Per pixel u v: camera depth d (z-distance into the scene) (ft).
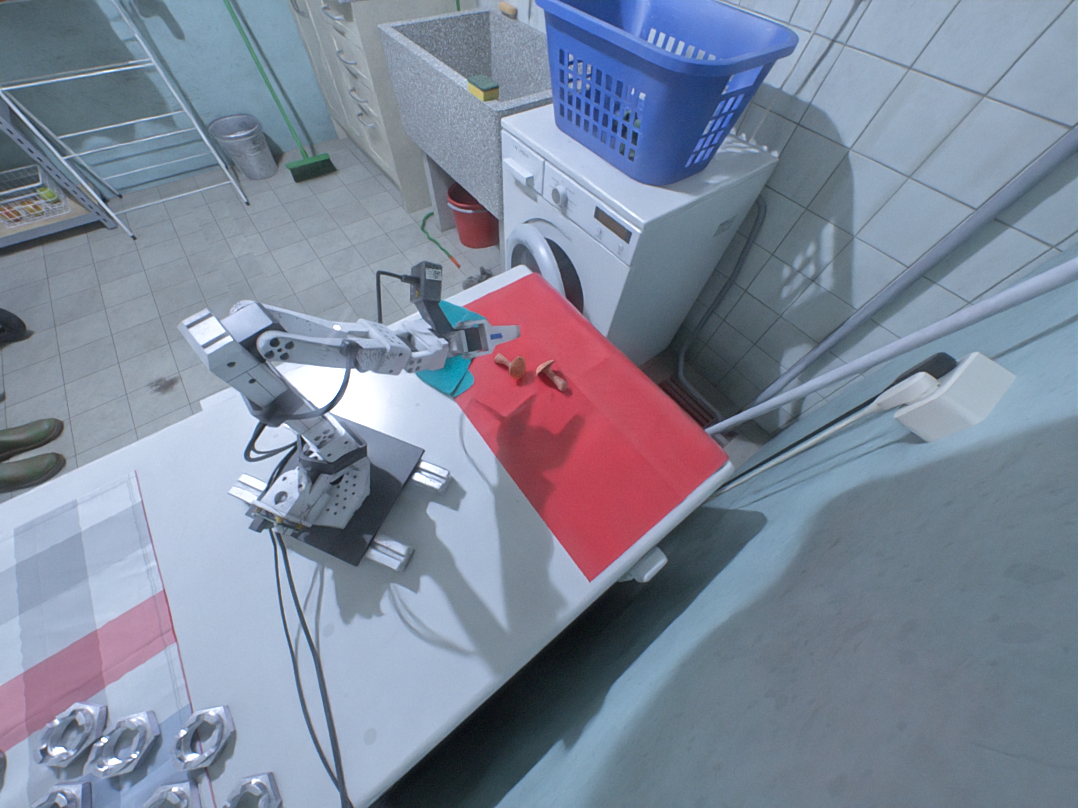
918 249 2.866
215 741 1.109
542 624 1.356
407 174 6.496
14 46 5.228
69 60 5.578
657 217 2.689
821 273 3.495
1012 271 2.537
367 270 6.226
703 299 4.735
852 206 3.056
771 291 3.971
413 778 2.715
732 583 1.546
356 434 1.340
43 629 1.273
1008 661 0.532
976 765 0.457
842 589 0.966
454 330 1.392
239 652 1.270
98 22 5.495
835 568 1.076
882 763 0.536
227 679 1.231
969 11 2.158
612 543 1.510
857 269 3.250
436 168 5.894
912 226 2.827
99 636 1.271
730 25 2.660
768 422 4.905
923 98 2.464
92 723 1.130
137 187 7.004
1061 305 1.565
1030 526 0.707
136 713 1.170
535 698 2.210
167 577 1.374
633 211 2.701
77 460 4.360
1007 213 2.427
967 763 0.465
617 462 1.692
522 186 3.615
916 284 2.981
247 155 6.965
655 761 0.909
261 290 5.880
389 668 1.268
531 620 1.361
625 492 1.622
